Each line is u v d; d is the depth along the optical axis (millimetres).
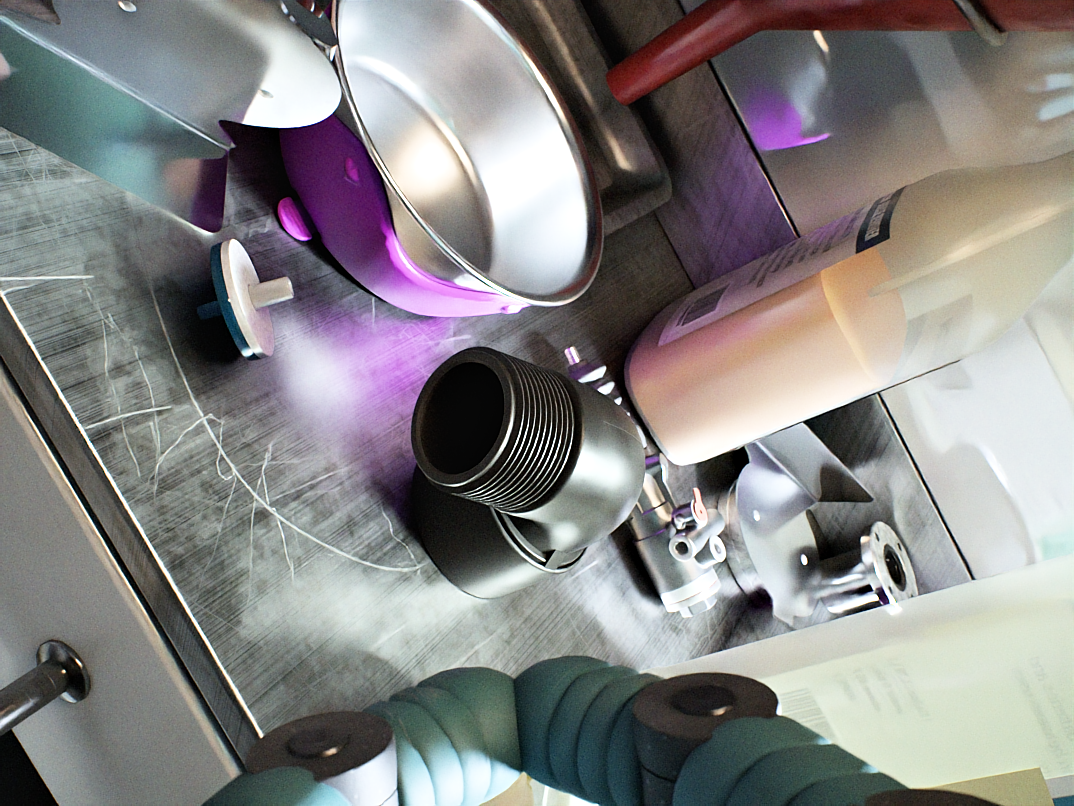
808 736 115
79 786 324
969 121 501
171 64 302
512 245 426
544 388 304
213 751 291
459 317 412
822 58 519
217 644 281
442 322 403
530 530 340
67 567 292
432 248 340
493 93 428
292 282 350
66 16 290
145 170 318
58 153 297
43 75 302
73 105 306
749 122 544
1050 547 548
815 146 534
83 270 291
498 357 302
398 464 357
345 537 328
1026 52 482
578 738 129
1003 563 561
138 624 287
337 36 327
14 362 274
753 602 508
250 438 314
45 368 272
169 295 310
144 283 304
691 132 556
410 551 347
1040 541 549
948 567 572
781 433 523
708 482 517
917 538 575
